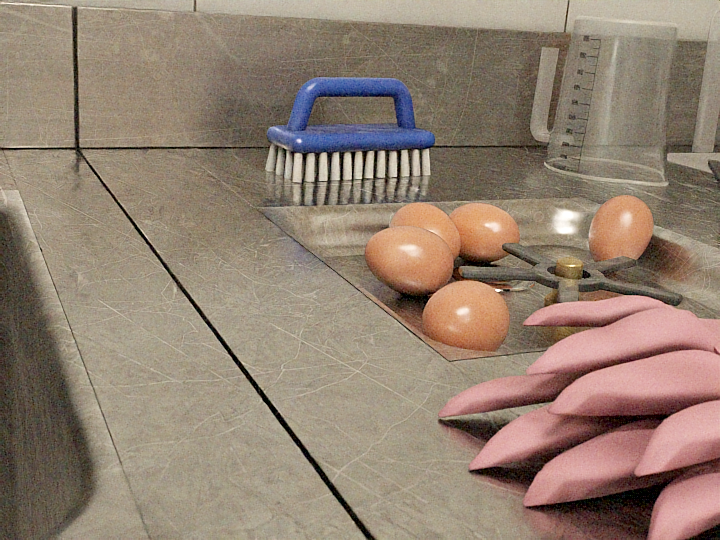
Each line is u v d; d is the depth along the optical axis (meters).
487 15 0.948
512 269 0.551
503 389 0.346
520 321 0.552
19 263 0.522
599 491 0.298
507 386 0.347
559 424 0.319
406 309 0.558
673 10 1.039
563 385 0.347
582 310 0.358
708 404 0.289
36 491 0.492
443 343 0.461
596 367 0.327
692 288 0.628
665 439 0.274
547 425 0.319
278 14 0.860
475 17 0.943
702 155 1.018
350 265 0.636
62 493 0.370
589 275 0.556
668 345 0.329
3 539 0.685
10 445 0.654
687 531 0.270
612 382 0.303
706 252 0.631
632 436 0.311
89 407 0.341
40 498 0.470
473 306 0.459
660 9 1.032
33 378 0.473
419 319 0.543
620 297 0.364
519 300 0.590
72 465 0.333
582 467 0.296
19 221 0.579
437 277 0.564
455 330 0.456
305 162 0.745
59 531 0.269
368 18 0.897
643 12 1.024
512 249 0.598
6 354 0.635
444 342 0.460
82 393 0.351
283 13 0.862
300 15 0.869
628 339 0.328
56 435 0.380
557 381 0.349
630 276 0.659
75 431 0.332
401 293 0.586
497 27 0.956
